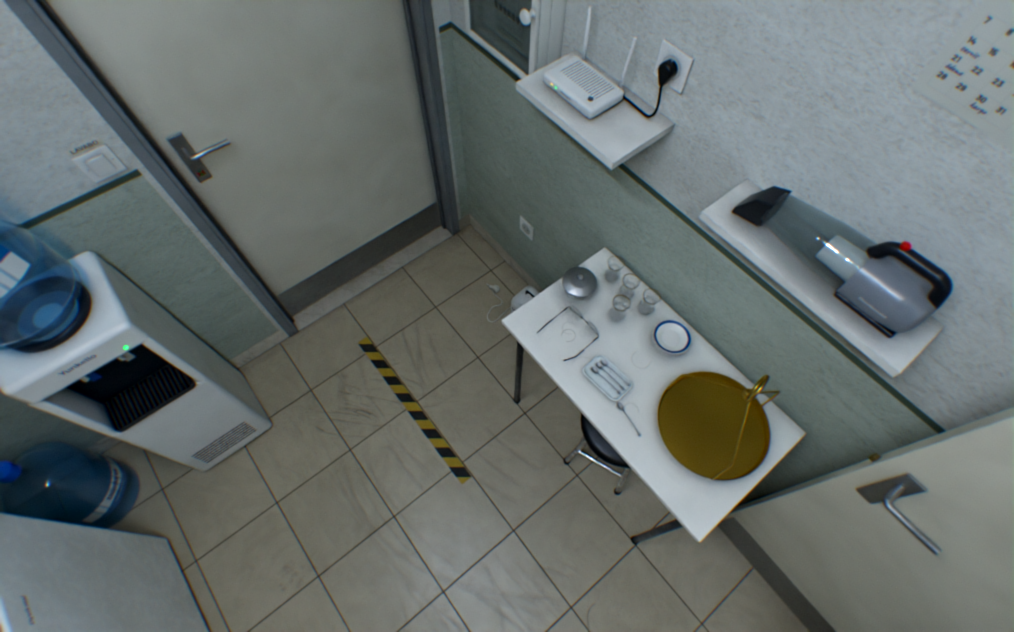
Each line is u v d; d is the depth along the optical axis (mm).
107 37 1229
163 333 1550
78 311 1312
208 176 1639
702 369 1511
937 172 823
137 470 2087
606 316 1592
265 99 1586
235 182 1721
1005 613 1044
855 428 1289
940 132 790
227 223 1815
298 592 1889
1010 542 944
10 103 1137
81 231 1432
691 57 1057
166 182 1482
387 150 2055
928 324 954
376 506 2028
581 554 1952
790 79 927
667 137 1242
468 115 2005
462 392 2250
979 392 976
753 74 978
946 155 800
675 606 1874
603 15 1188
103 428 1534
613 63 1247
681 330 1542
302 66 1587
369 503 2034
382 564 1933
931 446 973
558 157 1668
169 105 1423
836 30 824
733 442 1409
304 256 2178
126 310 1372
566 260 2035
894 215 916
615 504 2037
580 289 1556
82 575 1412
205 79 1435
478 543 1968
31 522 1367
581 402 1462
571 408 2219
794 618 1858
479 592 1891
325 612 1859
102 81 1266
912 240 915
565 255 2018
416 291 2487
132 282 1648
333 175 1969
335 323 2404
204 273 1805
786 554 1662
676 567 1934
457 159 2246
